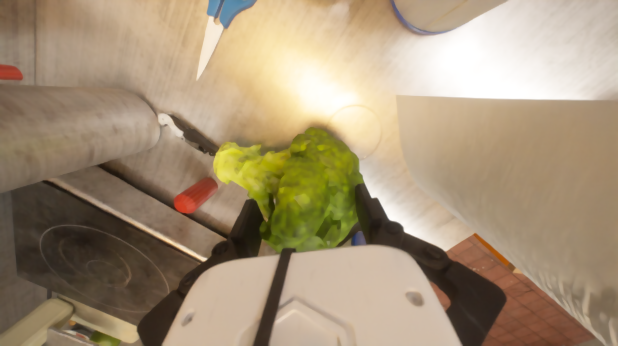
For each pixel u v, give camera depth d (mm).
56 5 202
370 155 243
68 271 306
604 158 85
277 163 193
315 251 81
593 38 176
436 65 195
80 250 279
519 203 122
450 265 89
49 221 257
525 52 184
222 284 76
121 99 207
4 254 345
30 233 272
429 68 197
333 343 54
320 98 219
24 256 299
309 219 122
